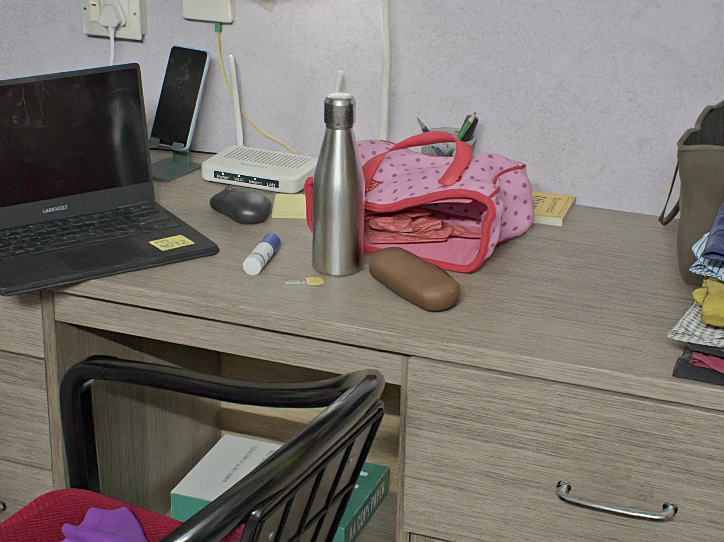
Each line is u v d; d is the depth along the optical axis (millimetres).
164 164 2420
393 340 1858
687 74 2183
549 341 1841
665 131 2223
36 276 1963
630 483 1804
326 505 1691
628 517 1821
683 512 1792
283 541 1601
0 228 2114
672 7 2157
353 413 1604
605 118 2249
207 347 2000
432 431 1878
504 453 1852
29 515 1978
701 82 2179
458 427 1863
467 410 1850
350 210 1981
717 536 1787
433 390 1857
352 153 1965
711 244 1700
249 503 1467
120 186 2199
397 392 2510
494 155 2088
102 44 2515
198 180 2364
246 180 2318
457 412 1856
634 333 1866
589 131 2265
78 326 2139
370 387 1659
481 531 1903
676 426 1757
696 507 1784
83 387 2035
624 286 2003
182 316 1997
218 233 2154
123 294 1980
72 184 2160
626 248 2130
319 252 2009
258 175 2308
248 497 1466
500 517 1886
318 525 1704
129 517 1940
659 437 1770
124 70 2176
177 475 2524
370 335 1867
